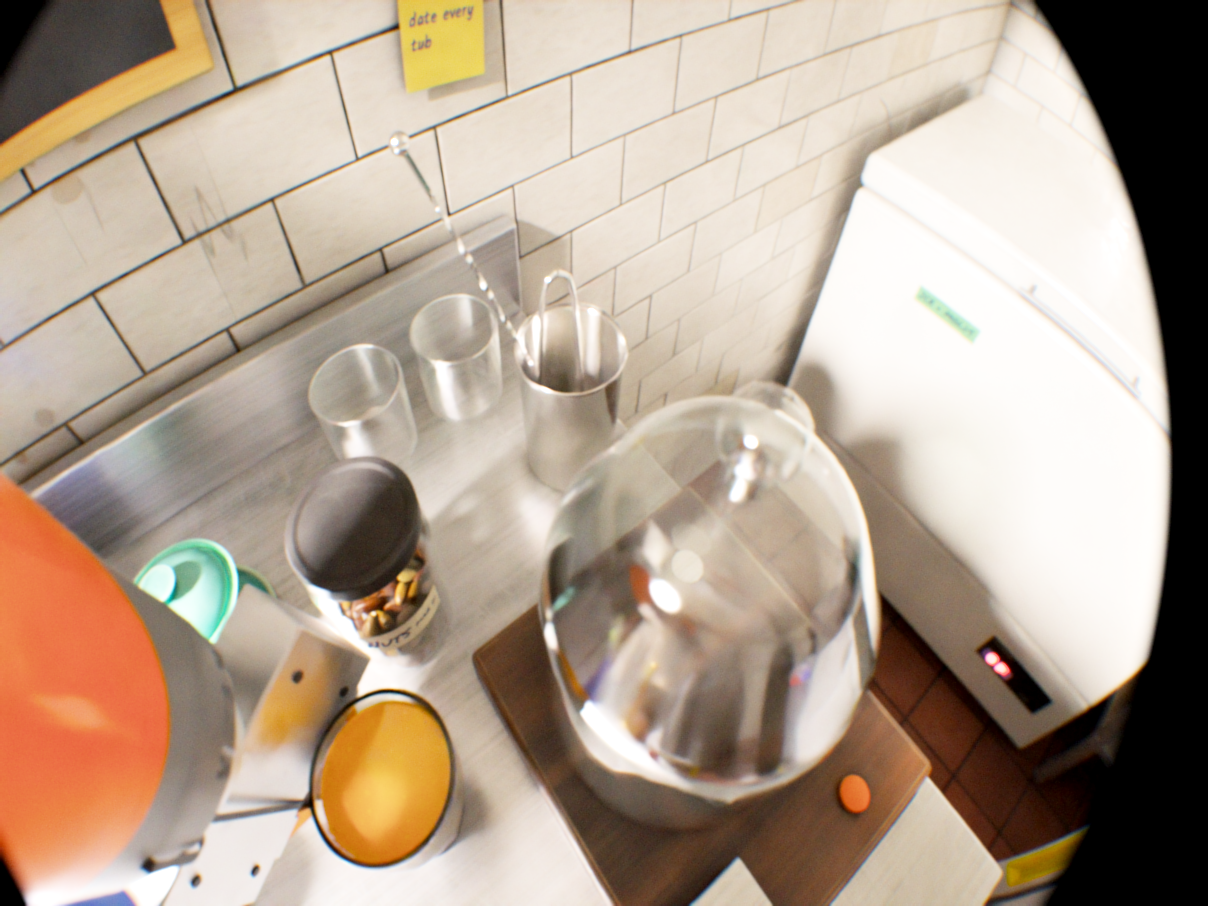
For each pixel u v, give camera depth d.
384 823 0.283
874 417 1.145
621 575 0.421
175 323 0.444
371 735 0.307
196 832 0.194
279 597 0.473
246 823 0.265
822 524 1.420
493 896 0.353
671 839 0.328
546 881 0.356
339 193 0.468
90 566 0.158
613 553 0.431
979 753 1.164
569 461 0.481
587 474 0.500
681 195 0.739
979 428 0.943
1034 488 0.887
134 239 0.387
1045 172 0.892
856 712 0.359
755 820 0.330
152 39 0.310
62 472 0.428
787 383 1.426
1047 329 0.773
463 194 0.542
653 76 0.592
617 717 0.368
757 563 0.422
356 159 0.462
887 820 0.323
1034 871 0.583
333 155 0.445
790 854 0.318
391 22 0.409
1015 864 0.614
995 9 0.961
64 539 0.151
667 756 0.353
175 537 0.509
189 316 0.448
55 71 0.283
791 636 0.390
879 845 0.352
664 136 0.657
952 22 0.891
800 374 1.278
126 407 0.456
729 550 0.428
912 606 1.254
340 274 0.513
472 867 0.362
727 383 1.193
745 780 0.342
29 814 0.113
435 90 0.464
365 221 0.498
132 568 0.492
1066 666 0.936
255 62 0.370
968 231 0.819
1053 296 0.740
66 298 0.377
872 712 0.358
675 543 0.433
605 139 0.607
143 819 0.161
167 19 0.309
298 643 0.264
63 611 0.133
